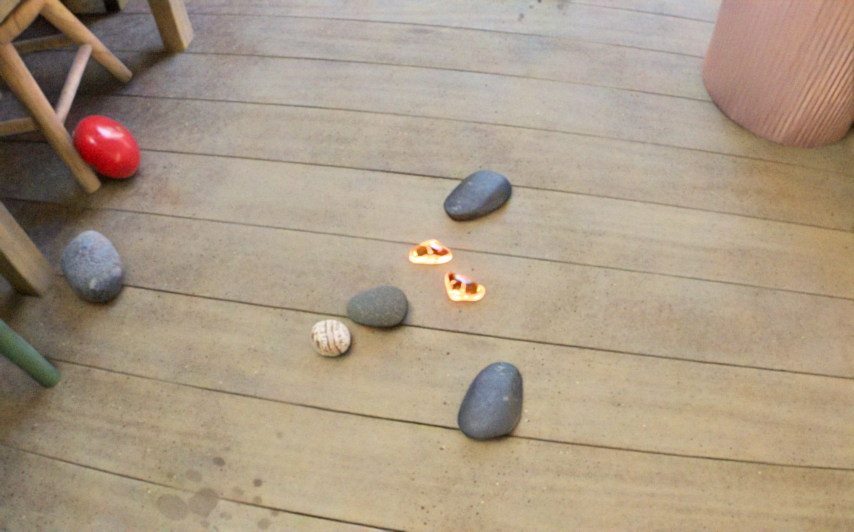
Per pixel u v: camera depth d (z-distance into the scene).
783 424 0.714
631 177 0.935
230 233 0.885
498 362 0.752
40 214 0.914
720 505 0.665
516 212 0.899
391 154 0.965
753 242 0.866
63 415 0.733
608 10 1.179
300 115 1.017
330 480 0.692
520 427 0.724
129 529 0.658
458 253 0.861
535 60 1.089
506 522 0.664
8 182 0.954
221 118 1.019
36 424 0.726
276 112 1.023
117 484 0.686
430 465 0.701
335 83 1.060
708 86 1.039
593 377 0.757
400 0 1.198
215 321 0.807
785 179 0.934
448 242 0.871
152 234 0.887
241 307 0.818
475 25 1.148
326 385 0.757
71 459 0.702
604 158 0.956
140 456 0.706
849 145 0.979
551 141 0.977
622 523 0.659
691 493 0.674
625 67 1.080
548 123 0.999
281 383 0.758
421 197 0.916
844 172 0.944
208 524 0.663
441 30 1.140
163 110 1.035
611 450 0.706
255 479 0.693
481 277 0.839
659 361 0.767
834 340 0.775
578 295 0.821
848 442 0.697
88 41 0.974
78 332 0.799
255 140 0.988
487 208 0.880
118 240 0.882
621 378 0.755
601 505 0.671
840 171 0.945
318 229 0.887
